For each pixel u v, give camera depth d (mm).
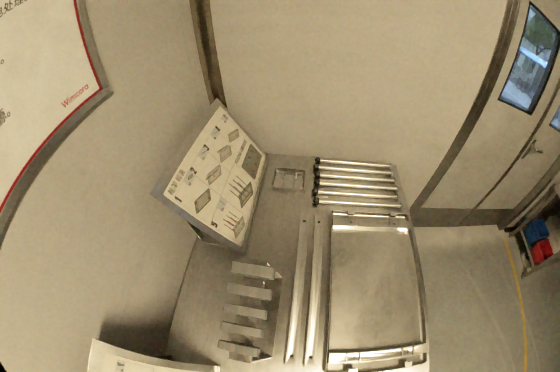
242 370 374
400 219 696
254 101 794
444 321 980
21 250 98
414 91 676
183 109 584
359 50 603
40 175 154
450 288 1142
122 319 302
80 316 186
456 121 729
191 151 555
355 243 639
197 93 653
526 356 470
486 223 1443
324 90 732
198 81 644
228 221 604
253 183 770
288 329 462
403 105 729
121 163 356
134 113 378
